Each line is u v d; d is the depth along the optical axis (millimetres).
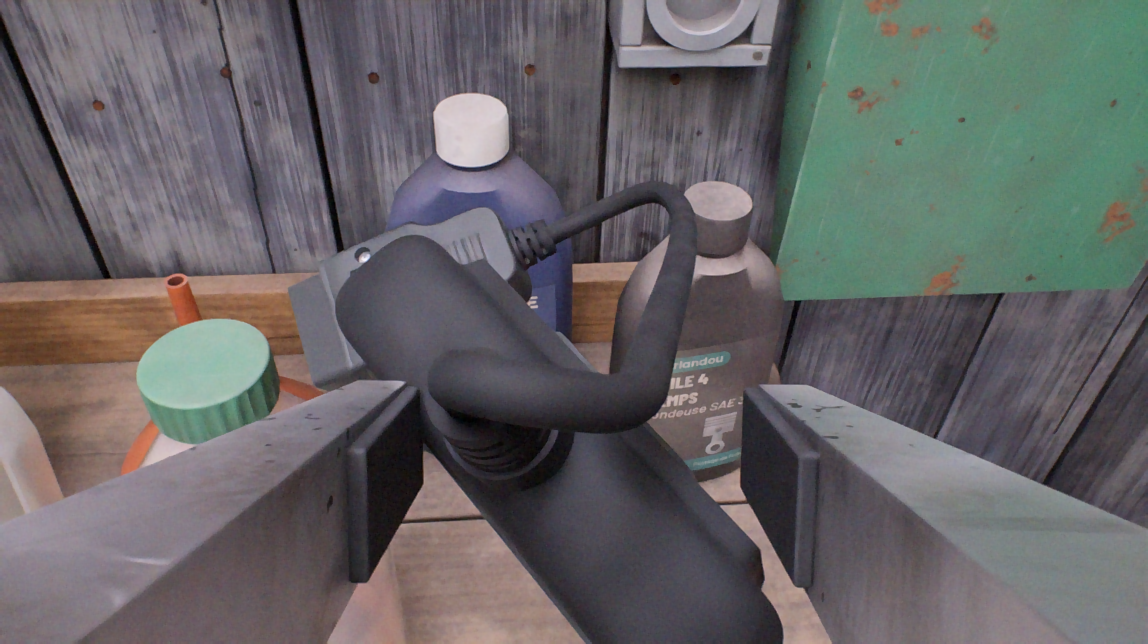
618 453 111
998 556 54
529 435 100
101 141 533
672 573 103
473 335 119
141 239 583
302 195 572
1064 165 499
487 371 82
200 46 500
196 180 557
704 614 101
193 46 499
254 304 599
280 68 513
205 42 498
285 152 550
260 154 549
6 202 554
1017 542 57
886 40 433
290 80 518
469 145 423
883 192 500
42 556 53
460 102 435
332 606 85
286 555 71
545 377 81
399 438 105
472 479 113
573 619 107
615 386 87
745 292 460
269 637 67
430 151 560
